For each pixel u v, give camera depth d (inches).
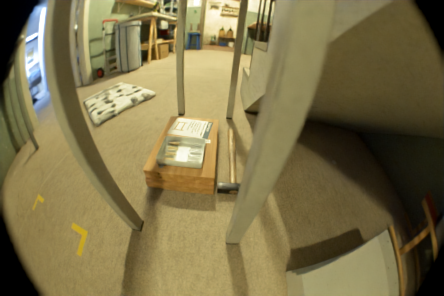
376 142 25.54
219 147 21.70
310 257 10.73
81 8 19.84
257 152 4.91
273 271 9.97
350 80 8.08
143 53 93.80
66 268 4.47
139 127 23.27
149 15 50.77
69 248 6.43
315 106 18.48
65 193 10.77
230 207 14.82
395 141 18.70
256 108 27.38
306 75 3.10
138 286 7.26
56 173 12.08
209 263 10.31
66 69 2.82
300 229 13.21
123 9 48.81
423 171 8.87
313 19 2.17
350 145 27.73
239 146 22.39
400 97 5.85
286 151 4.70
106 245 8.96
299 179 18.61
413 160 12.47
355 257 7.16
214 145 18.22
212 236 12.27
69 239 7.16
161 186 15.02
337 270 6.74
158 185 14.93
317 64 2.88
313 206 15.43
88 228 9.33
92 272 6.18
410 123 8.95
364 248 7.55
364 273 5.61
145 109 28.22
